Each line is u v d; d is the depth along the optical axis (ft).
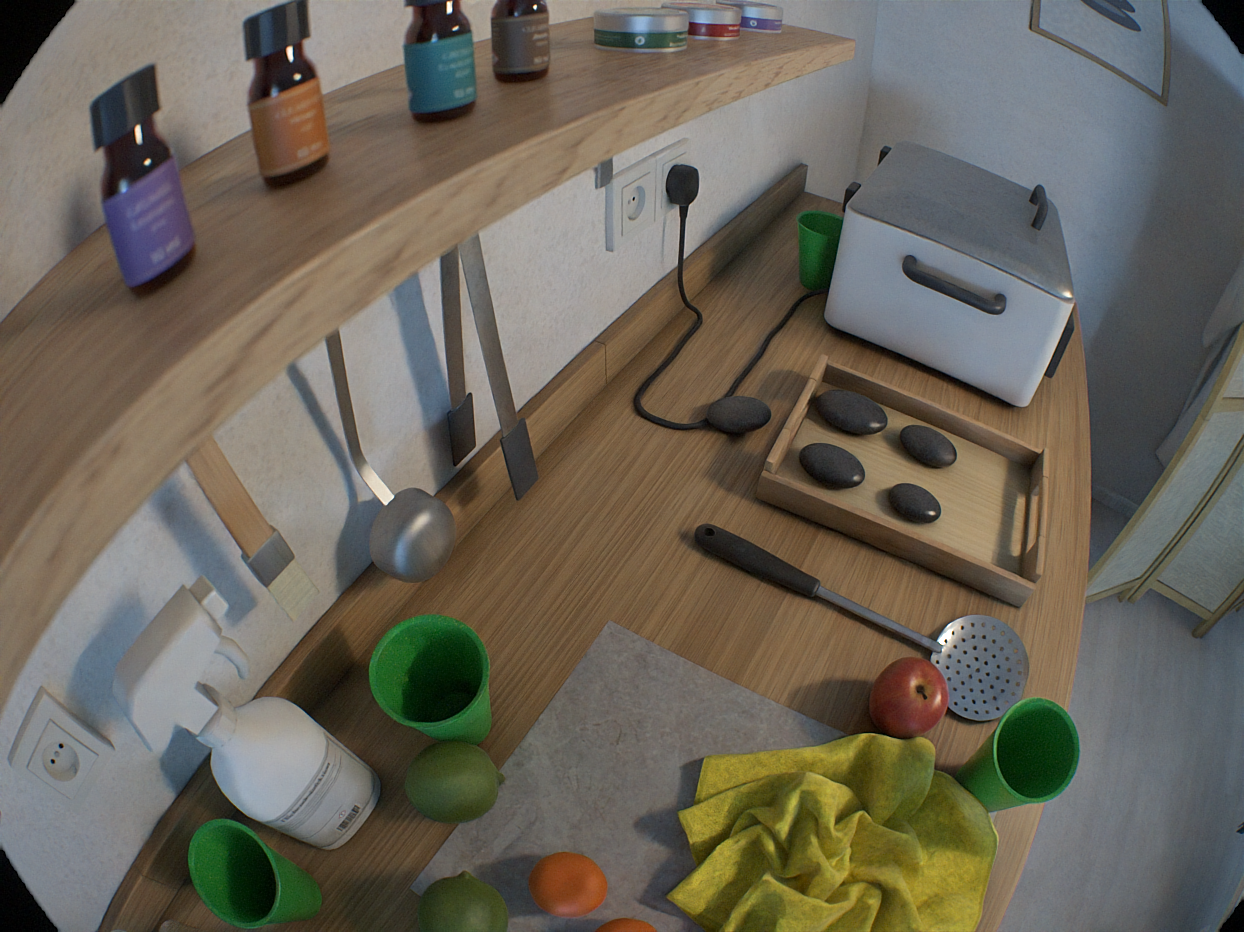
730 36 1.092
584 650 1.692
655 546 1.925
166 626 0.727
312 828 1.103
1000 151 4.324
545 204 1.681
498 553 1.895
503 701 1.582
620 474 2.112
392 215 0.460
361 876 1.212
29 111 0.291
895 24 3.999
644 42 0.916
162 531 0.957
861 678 1.631
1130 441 5.253
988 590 1.783
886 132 4.856
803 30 1.395
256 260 0.418
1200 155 2.816
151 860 0.929
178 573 1.022
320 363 1.219
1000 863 1.211
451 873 1.250
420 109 0.609
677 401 2.351
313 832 1.114
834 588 1.829
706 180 2.547
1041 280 1.942
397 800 1.371
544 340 1.996
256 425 1.116
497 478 1.968
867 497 2.029
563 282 1.947
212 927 0.979
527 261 1.733
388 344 1.388
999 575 1.720
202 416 0.369
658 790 1.429
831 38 1.331
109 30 0.361
